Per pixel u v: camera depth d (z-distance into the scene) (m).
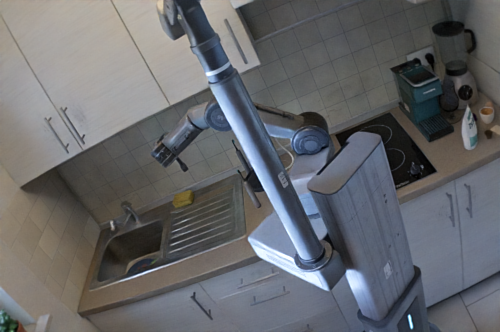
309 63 1.702
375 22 1.615
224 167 1.944
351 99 1.802
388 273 0.979
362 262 0.893
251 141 0.700
